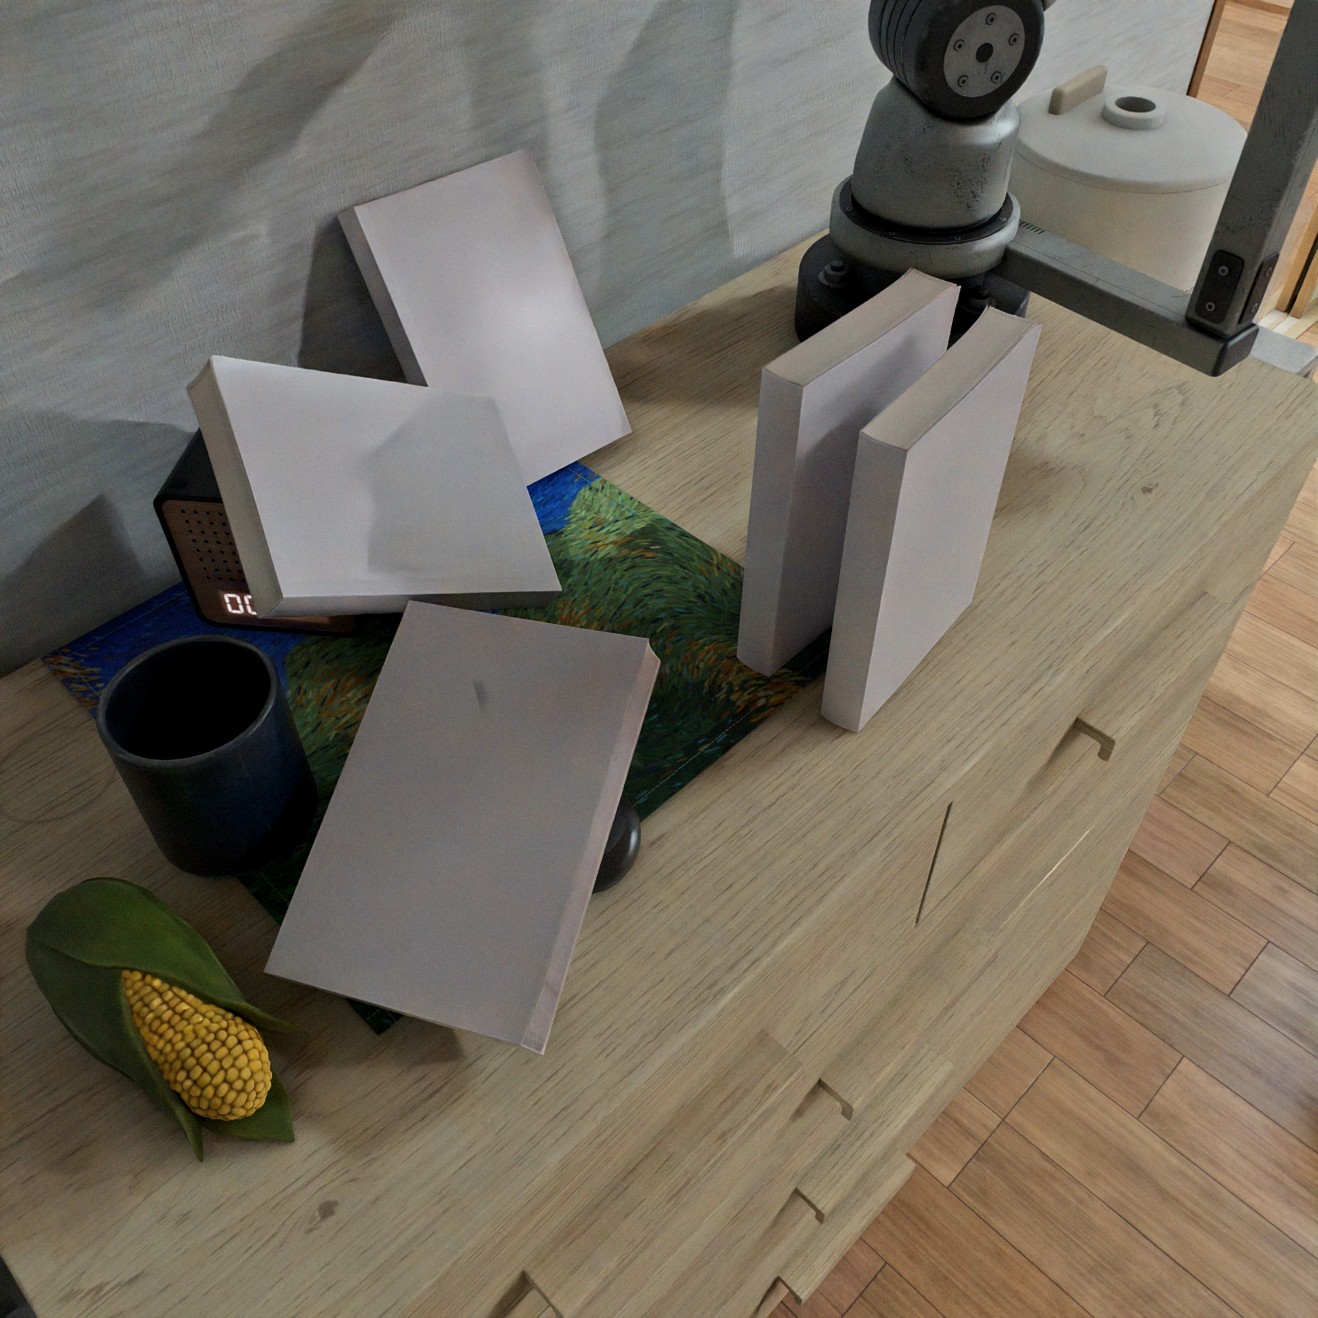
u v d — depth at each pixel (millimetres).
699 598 726
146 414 690
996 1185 1299
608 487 799
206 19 601
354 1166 501
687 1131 597
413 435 668
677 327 936
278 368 615
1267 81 660
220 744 623
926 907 754
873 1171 1142
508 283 755
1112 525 771
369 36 667
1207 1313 1212
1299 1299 1220
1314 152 679
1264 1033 1414
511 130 770
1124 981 1461
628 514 780
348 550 601
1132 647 789
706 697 672
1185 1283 1231
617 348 917
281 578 565
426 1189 494
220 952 569
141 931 511
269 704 543
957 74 751
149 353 672
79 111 581
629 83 820
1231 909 1528
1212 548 806
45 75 562
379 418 654
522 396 769
